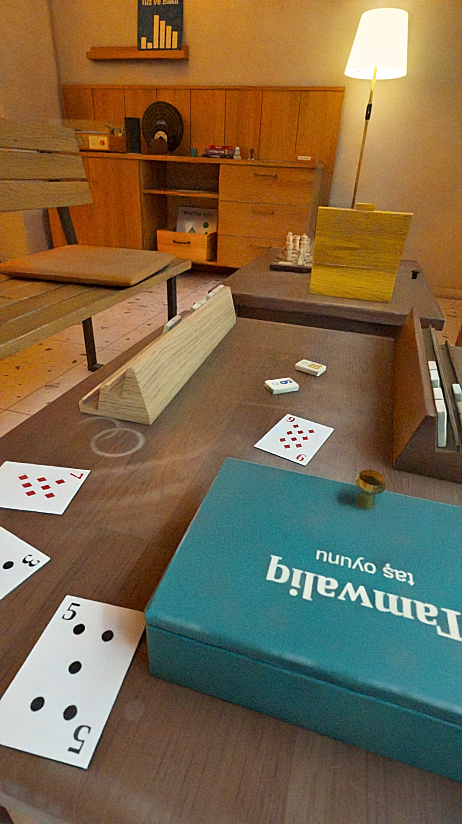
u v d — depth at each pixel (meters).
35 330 0.818
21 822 0.534
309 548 0.268
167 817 0.199
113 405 0.498
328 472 0.436
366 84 2.603
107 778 0.211
